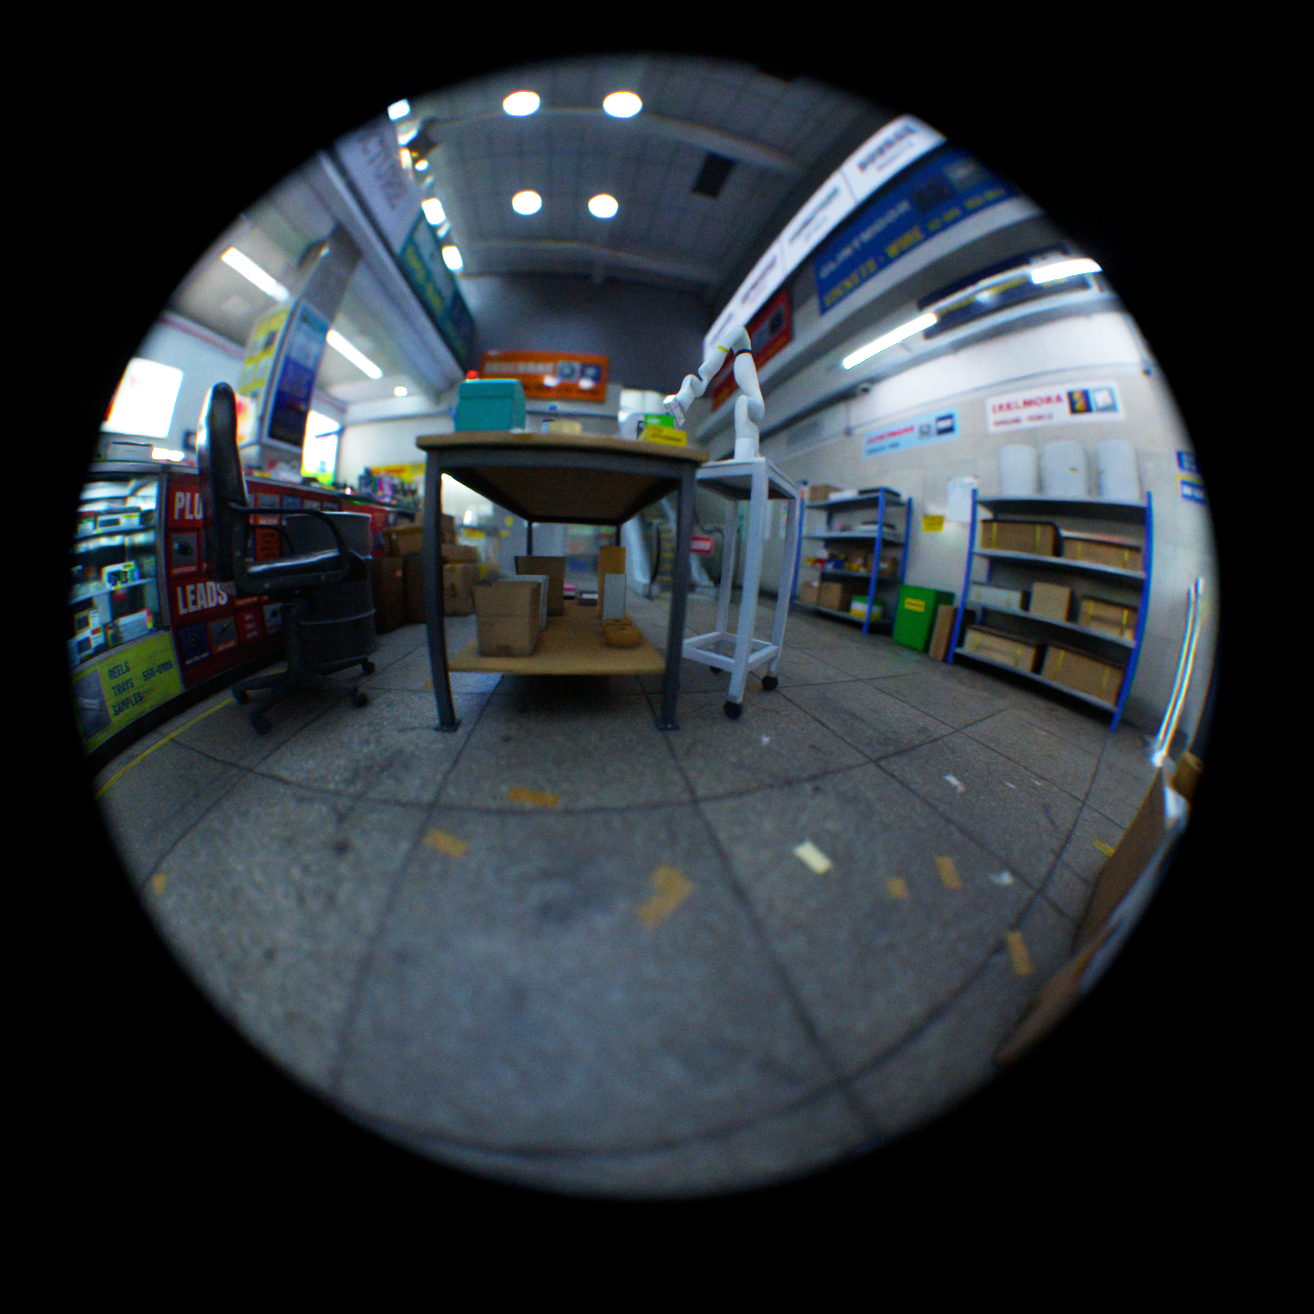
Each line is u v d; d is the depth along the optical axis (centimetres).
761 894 42.5
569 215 375.0
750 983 27.3
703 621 278.9
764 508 90.8
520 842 51.1
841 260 232.5
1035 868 27.6
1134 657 47.7
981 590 161.6
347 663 101.6
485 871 43.2
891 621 280.0
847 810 61.0
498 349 615.8
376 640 143.5
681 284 625.7
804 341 326.2
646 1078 14.9
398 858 40.4
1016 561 141.1
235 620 76.1
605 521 243.3
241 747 47.6
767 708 115.8
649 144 184.4
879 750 84.7
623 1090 13.2
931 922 28.9
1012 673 157.2
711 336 672.7
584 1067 15.8
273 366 141.4
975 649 162.6
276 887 22.9
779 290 380.5
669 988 27.4
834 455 355.1
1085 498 72.5
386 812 49.6
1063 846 27.5
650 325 671.9
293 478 123.5
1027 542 120.3
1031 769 58.7
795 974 27.5
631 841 54.7
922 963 22.6
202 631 57.2
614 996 26.0
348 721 76.9
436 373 530.0
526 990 25.0
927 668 171.7
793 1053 16.0
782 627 125.0
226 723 52.5
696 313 680.9
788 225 283.6
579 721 99.5
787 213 284.8
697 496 817.5
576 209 358.1
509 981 25.8
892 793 64.5
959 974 17.6
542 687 122.4
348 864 34.9
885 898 36.8
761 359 480.6
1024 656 125.3
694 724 102.4
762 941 33.8
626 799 66.5
